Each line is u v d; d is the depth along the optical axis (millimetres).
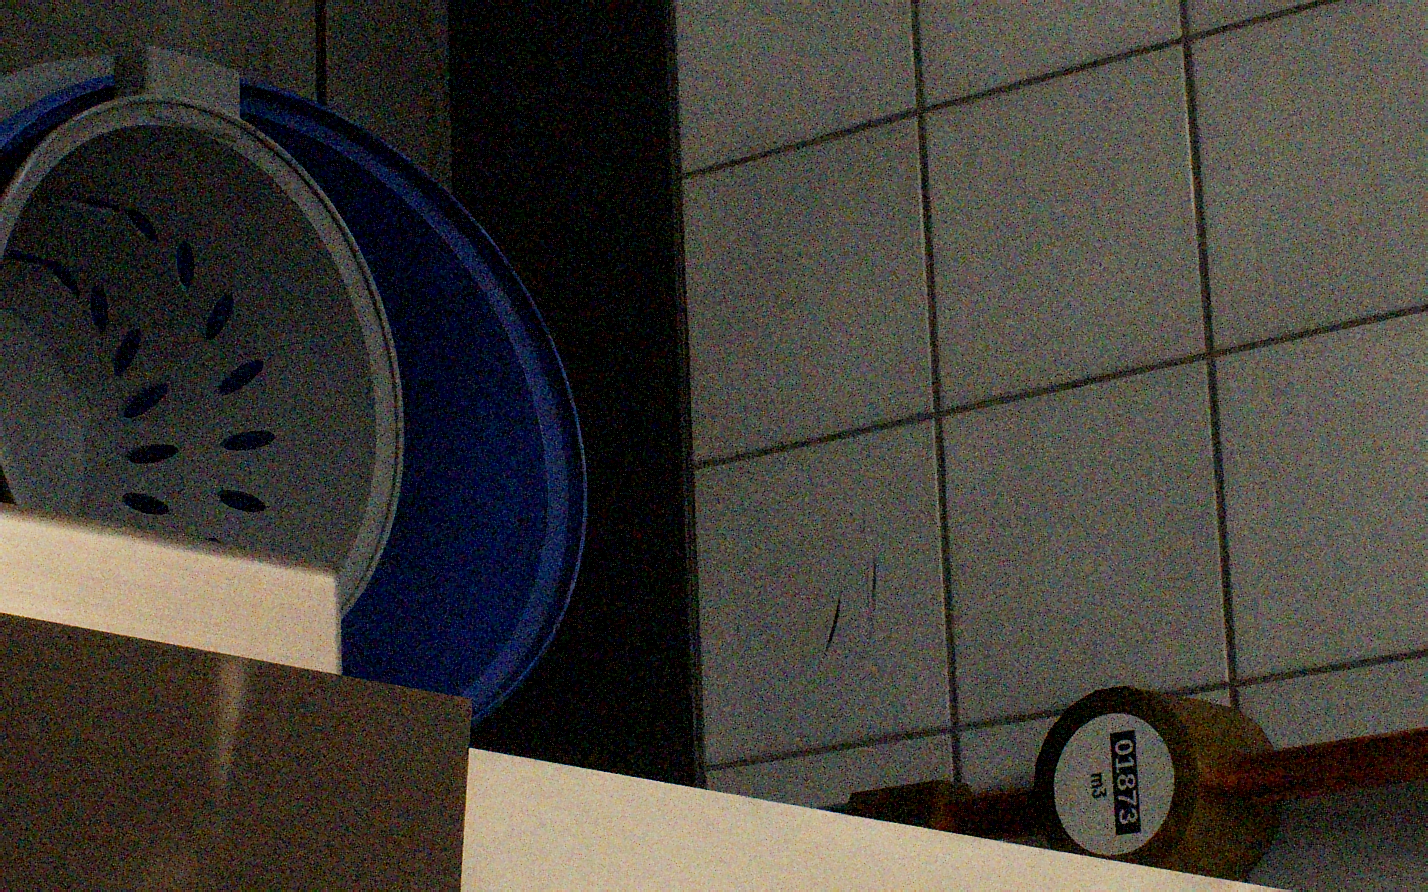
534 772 80
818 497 1862
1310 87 1723
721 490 1901
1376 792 1647
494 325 1665
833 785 1830
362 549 1522
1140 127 1778
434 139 2042
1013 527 1788
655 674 1905
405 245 1651
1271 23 1741
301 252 1542
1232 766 1629
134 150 1489
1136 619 1738
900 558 1826
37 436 1572
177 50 1901
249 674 80
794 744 1848
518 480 1677
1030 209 1810
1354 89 1708
